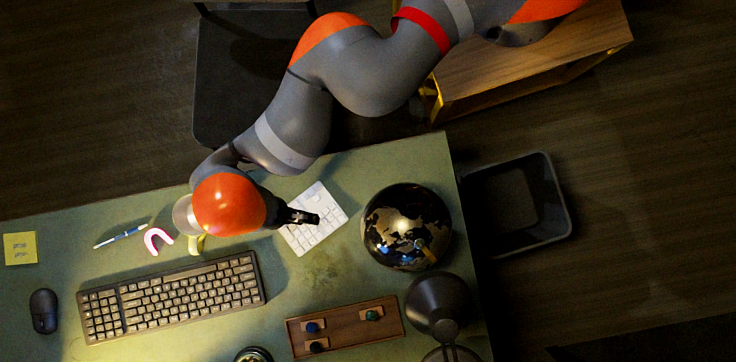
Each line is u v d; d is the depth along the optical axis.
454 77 1.897
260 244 1.939
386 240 1.694
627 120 2.671
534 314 2.662
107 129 2.712
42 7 2.728
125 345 1.941
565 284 2.662
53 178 2.712
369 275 1.931
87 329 1.921
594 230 2.664
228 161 1.640
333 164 1.940
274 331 1.933
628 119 2.671
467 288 1.576
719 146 2.661
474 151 2.680
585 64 2.240
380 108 1.431
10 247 1.942
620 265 2.659
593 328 2.656
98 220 1.950
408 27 1.437
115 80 2.716
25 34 2.727
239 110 2.251
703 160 2.661
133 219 1.948
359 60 1.410
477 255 2.671
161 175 2.704
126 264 1.946
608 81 2.675
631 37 1.890
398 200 1.704
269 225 1.706
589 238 2.664
